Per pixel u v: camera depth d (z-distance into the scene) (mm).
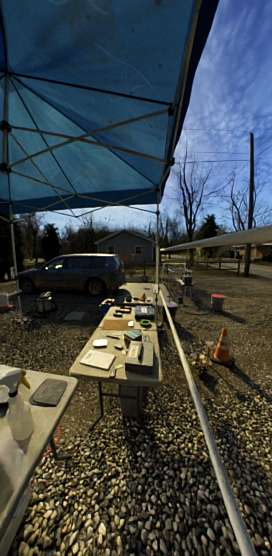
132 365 907
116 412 1316
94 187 2479
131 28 598
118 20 576
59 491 762
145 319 1668
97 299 4775
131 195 2561
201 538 605
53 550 577
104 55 755
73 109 1287
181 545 591
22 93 1240
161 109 1053
